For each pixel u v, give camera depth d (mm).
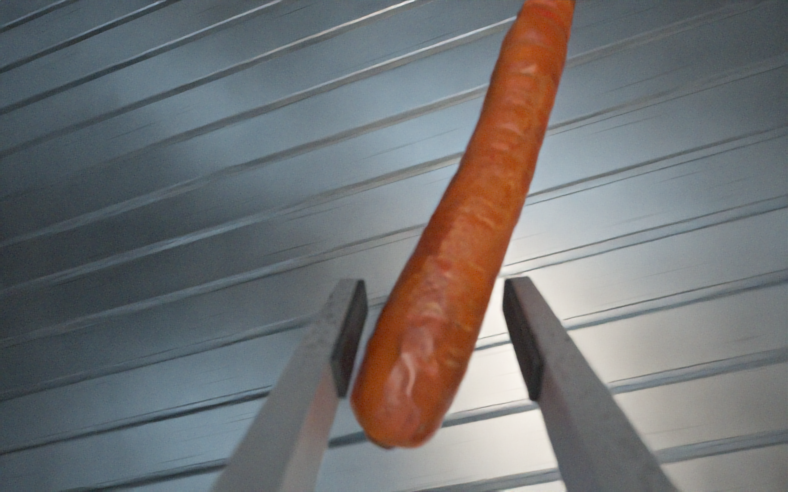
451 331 81
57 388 377
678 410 278
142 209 384
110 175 397
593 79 318
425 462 306
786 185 283
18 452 377
